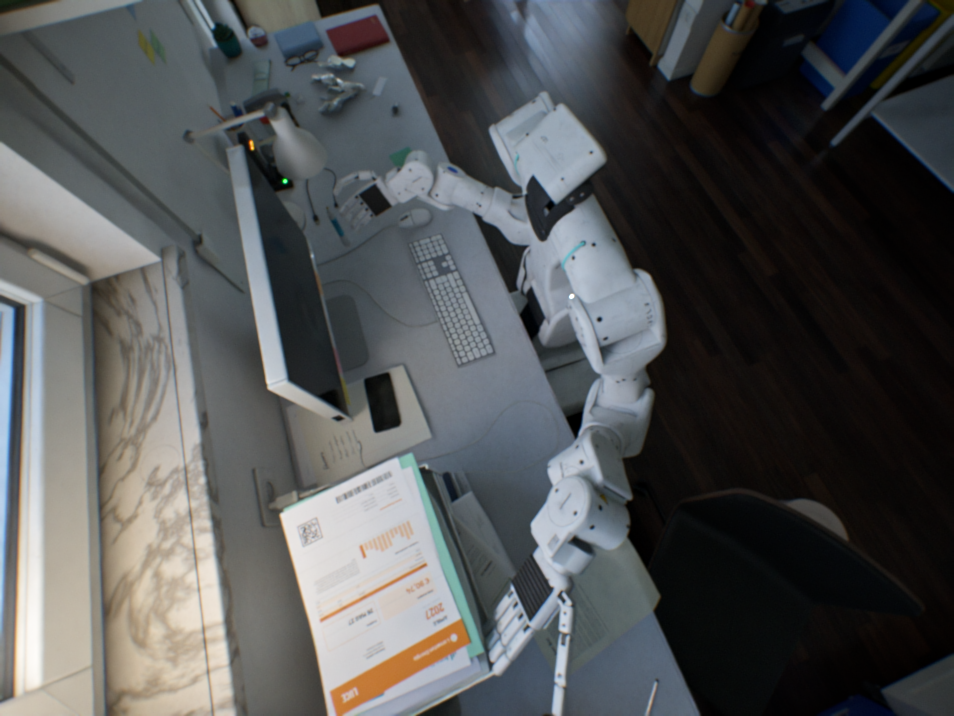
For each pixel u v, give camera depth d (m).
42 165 0.568
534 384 1.066
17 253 0.608
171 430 0.653
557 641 0.867
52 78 0.650
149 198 0.766
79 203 0.619
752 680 1.078
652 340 0.718
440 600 0.612
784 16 2.073
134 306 0.734
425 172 0.986
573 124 0.596
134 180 0.738
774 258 2.043
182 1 1.429
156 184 0.846
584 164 0.588
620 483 0.596
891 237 2.067
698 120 2.375
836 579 1.009
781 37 2.174
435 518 0.655
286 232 0.941
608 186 2.227
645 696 0.831
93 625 0.547
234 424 0.815
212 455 0.663
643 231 2.119
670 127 2.363
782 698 1.429
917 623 1.495
